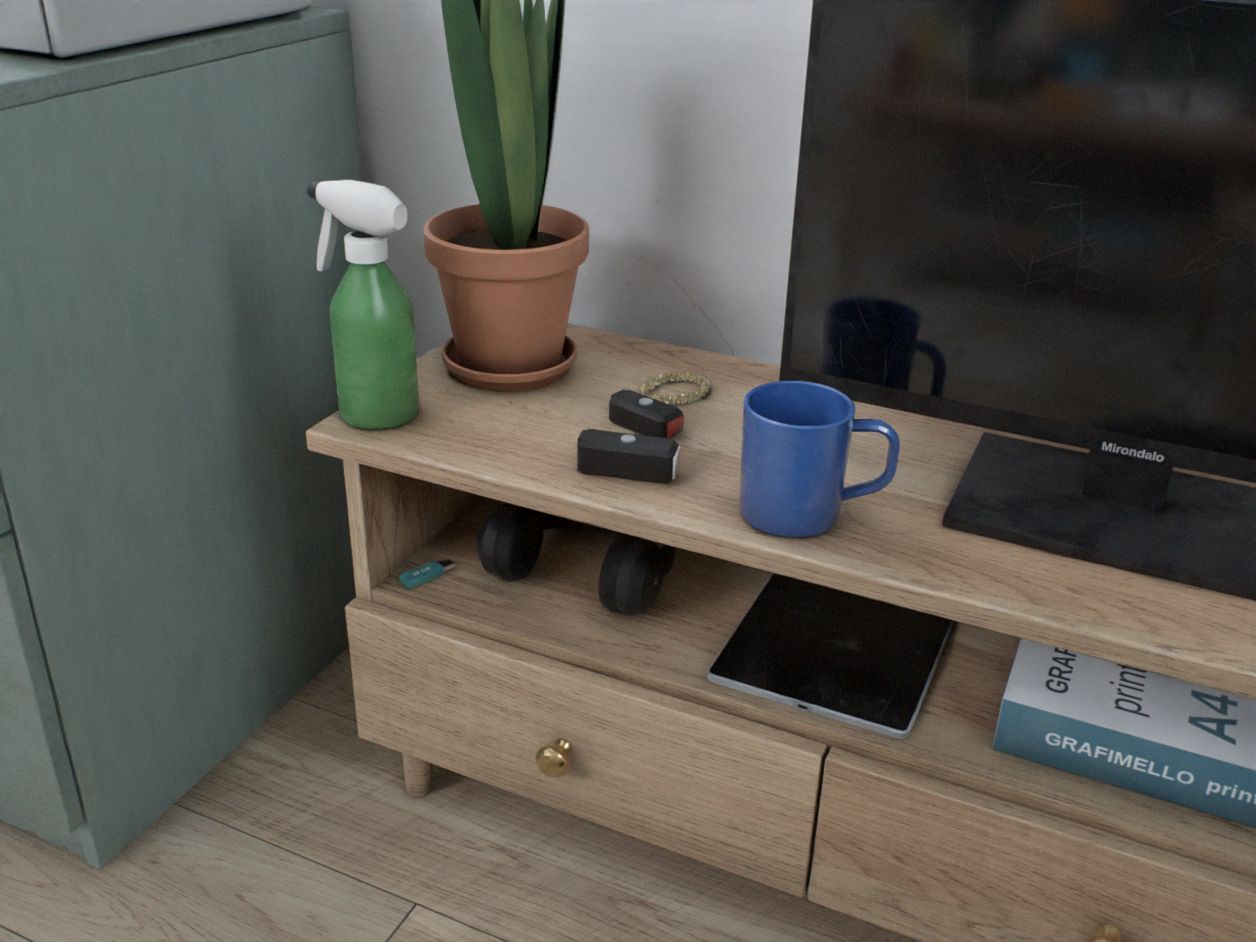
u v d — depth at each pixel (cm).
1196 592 86.9
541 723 110.9
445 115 131.3
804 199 94.8
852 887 103.1
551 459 102.6
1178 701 95.7
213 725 132.2
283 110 121.0
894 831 98.6
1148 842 91.3
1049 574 88.6
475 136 104.2
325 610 146.9
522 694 110.4
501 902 118.3
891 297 95.1
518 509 114.9
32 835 124.8
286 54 119.6
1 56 101.0
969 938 99.9
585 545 123.9
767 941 114.9
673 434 105.6
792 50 112.6
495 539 113.7
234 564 129.5
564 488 98.3
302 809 128.7
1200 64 79.5
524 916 116.9
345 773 133.6
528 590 116.7
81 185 100.9
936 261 92.4
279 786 131.6
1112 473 94.7
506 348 112.3
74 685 112.4
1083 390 91.7
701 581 118.6
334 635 149.8
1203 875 88.4
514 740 113.4
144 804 124.8
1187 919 90.2
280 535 135.6
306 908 117.3
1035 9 82.3
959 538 92.7
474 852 123.9
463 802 130.0
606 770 109.8
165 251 110.9
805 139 92.8
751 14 112.8
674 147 121.5
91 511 109.6
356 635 116.7
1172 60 80.1
